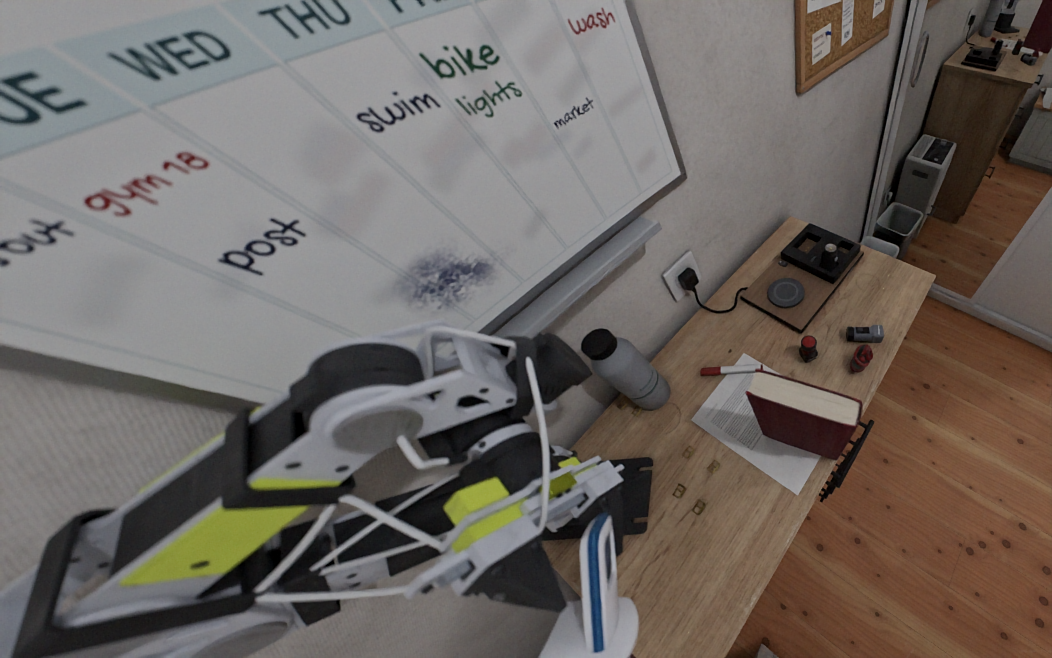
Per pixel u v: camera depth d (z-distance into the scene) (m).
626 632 0.265
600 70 0.350
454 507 0.217
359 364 0.200
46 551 0.158
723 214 0.688
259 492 0.171
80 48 0.139
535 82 0.307
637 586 0.473
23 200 0.143
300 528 0.247
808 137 0.826
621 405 0.628
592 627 0.242
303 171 0.215
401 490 0.380
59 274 0.158
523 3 0.271
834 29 0.680
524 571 0.224
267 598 0.200
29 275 0.151
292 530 0.244
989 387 1.515
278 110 0.195
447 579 0.193
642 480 0.545
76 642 0.145
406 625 0.465
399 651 0.473
